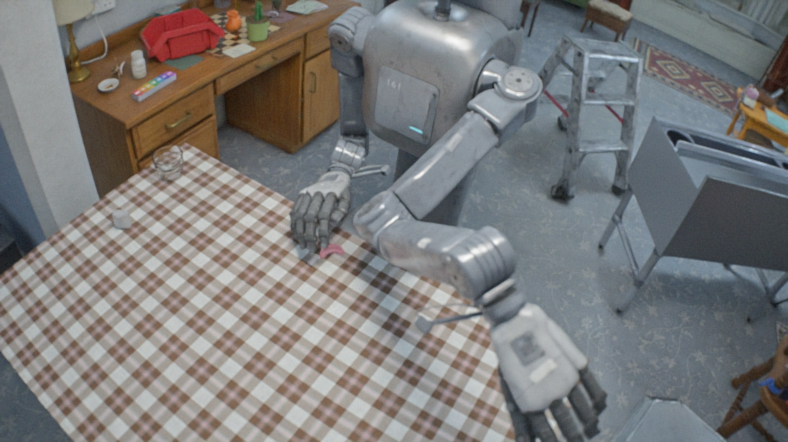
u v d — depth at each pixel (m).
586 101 2.383
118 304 1.012
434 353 1.045
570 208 2.600
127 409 0.844
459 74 1.178
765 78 4.757
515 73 1.175
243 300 1.077
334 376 0.977
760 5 4.873
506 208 2.528
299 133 2.513
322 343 1.028
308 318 1.068
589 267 2.300
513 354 0.657
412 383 0.987
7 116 0.960
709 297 2.250
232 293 1.086
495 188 2.633
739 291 2.308
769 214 1.591
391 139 1.413
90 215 1.187
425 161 1.119
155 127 1.595
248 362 0.970
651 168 1.915
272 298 1.092
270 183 2.439
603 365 1.904
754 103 2.906
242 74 1.886
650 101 3.793
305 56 2.224
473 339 1.082
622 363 1.919
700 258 1.775
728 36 5.029
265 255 1.178
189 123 1.744
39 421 1.387
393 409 0.941
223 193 1.312
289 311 1.074
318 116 2.563
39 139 1.060
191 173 1.354
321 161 2.610
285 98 2.413
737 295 2.284
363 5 3.524
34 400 1.436
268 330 1.032
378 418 0.923
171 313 1.022
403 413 0.937
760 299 2.283
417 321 0.718
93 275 1.054
